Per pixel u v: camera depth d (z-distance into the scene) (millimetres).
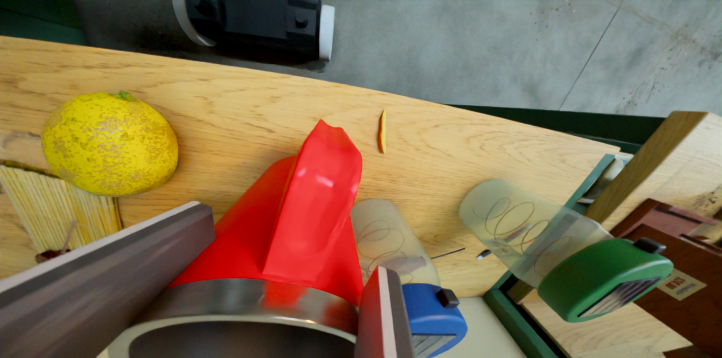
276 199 89
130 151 110
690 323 197
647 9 791
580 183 242
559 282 122
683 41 878
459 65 856
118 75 133
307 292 51
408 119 175
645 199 247
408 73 855
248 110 157
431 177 210
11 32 472
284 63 787
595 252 113
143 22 659
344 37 763
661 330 341
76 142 93
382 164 196
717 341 179
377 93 161
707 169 231
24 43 115
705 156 217
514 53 848
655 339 321
